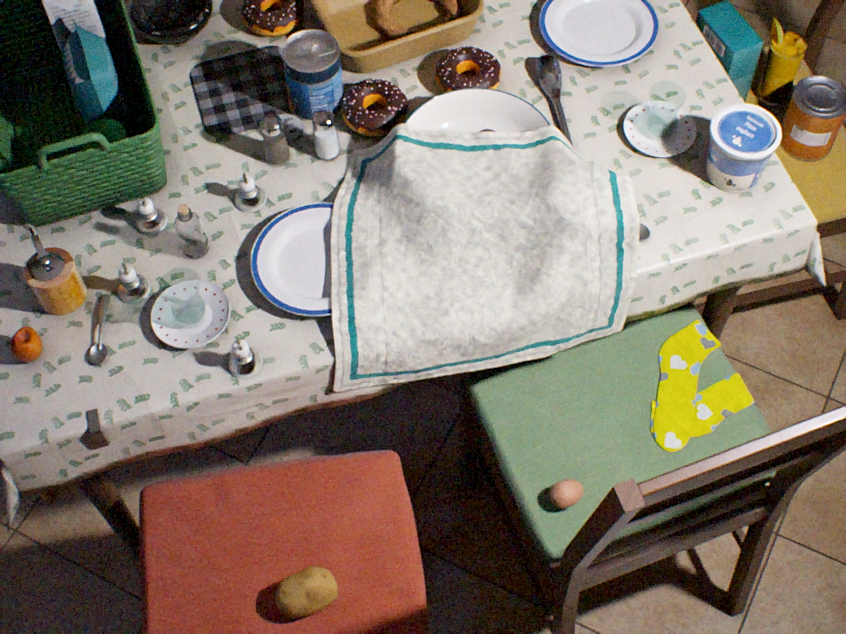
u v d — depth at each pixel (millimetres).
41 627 2164
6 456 1535
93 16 1721
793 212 1706
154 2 1934
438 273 1647
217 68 1882
